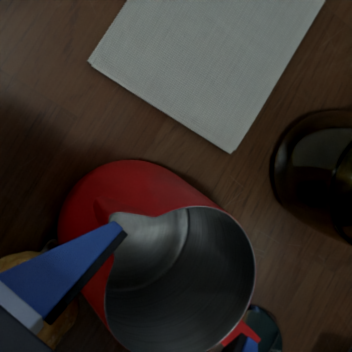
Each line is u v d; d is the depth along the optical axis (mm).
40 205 385
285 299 457
